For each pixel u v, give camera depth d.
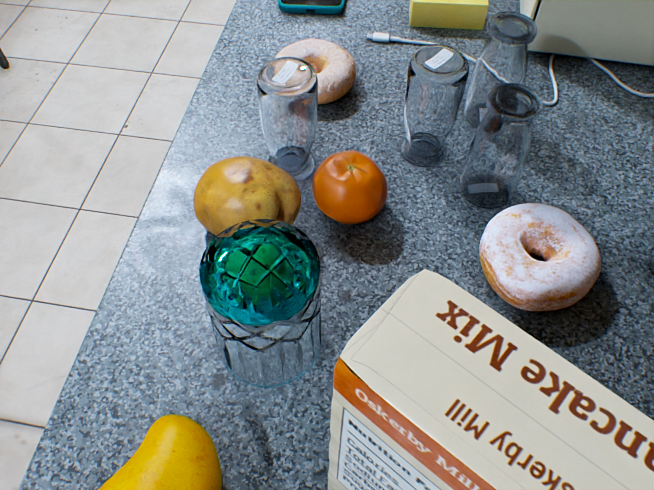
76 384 0.445
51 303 1.555
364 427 0.262
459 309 0.249
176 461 0.362
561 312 0.485
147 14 2.294
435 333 0.243
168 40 2.201
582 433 0.220
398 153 0.586
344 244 0.522
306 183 0.563
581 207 0.549
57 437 0.422
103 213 1.728
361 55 0.674
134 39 2.203
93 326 0.474
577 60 0.674
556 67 0.666
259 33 0.696
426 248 0.521
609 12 0.620
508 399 0.227
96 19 2.274
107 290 0.493
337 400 0.266
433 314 0.248
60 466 0.410
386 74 0.655
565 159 0.584
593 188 0.563
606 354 0.464
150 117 1.961
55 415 0.431
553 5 0.625
